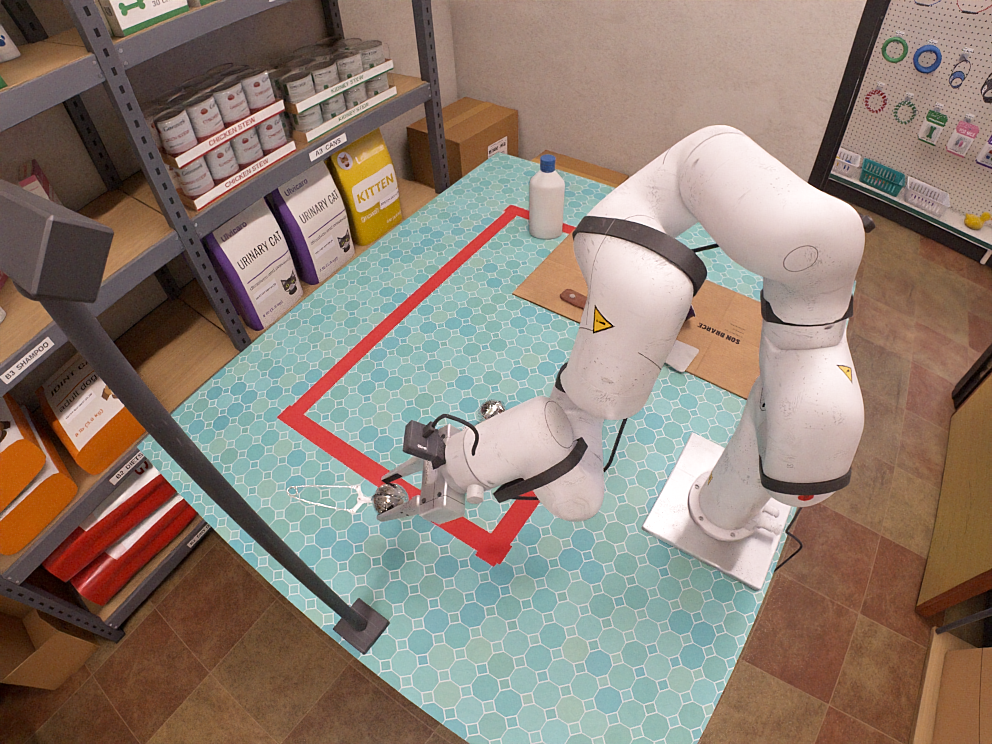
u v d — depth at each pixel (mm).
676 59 1653
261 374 1017
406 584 749
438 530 803
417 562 770
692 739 589
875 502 1562
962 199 2386
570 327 1067
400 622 712
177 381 1336
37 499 1006
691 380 971
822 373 431
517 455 547
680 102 1758
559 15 1781
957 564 1201
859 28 1216
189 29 867
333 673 1323
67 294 151
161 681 1278
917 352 1977
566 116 2085
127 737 1166
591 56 1832
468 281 1167
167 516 1393
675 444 884
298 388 991
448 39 2101
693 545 756
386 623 701
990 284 2265
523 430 540
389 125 2076
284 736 1205
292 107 1216
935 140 2206
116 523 1248
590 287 440
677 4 1511
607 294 413
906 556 1427
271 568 764
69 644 1221
